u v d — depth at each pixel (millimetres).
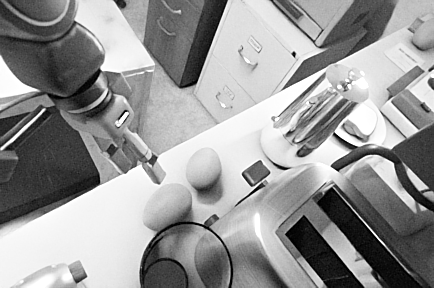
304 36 1210
